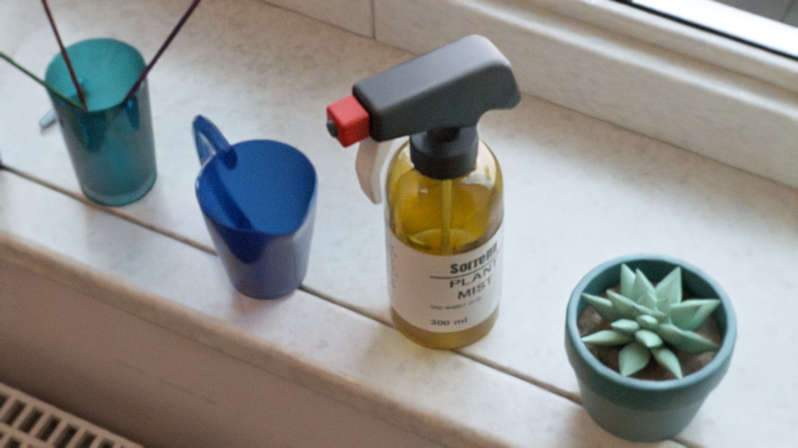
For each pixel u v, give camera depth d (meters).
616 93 1.023
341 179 1.024
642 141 1.038
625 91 1.018
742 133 0.998
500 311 0.964
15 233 1.005
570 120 1.049
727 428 0.914
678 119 1.014
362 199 1.015
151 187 1.024
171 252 0.994
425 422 0.928
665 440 0.912
